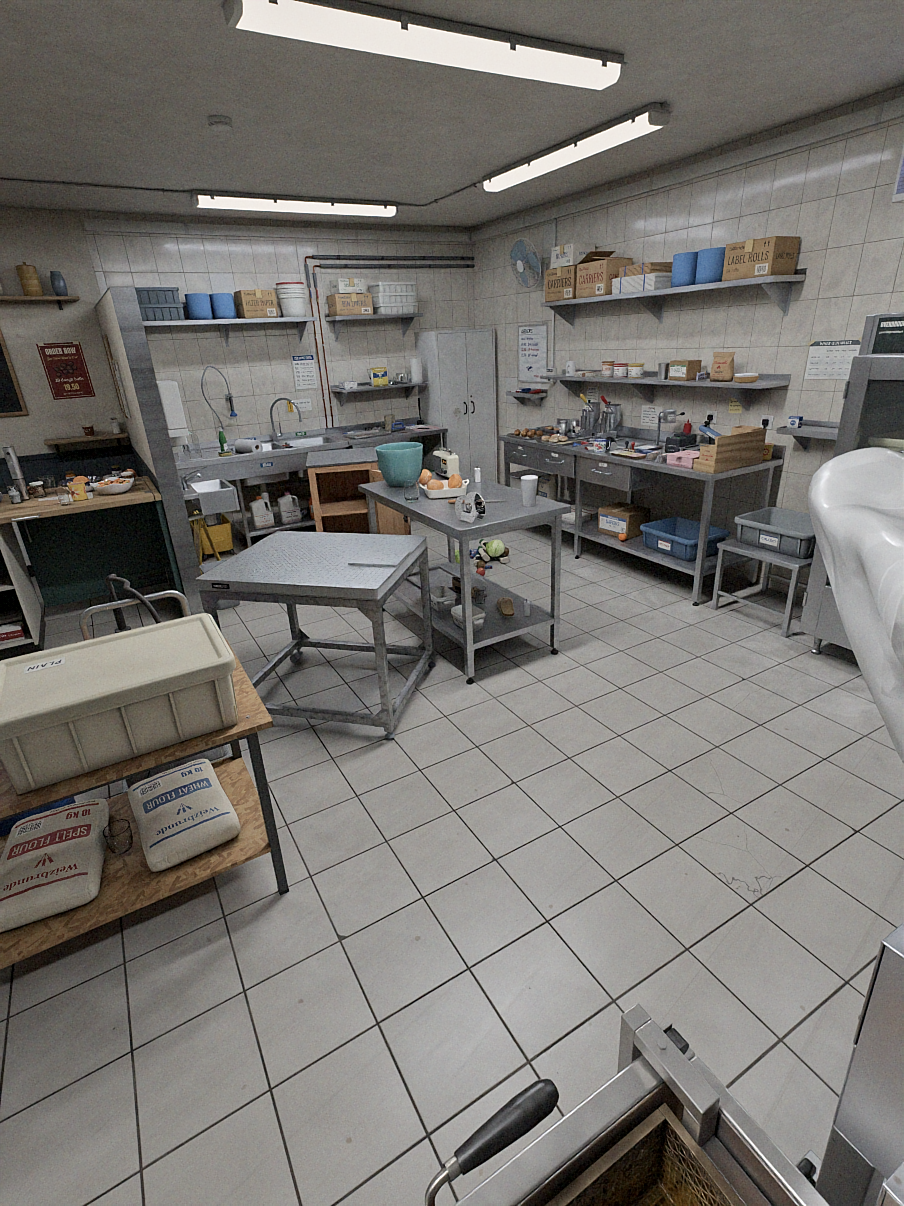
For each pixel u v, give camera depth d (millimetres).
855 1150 702
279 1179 1450
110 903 1911
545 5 2122
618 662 3528
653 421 4931
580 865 2217
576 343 5470
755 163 3820
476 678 3443
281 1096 1601
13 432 5035
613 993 1795
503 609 3655
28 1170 1501
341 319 5733
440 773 2715
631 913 2030
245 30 2181
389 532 4904
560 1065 1631
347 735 3010
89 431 5157
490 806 2511
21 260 4739
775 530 3667
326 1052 1690
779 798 2479
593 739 2883
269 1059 1683
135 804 2193
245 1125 1549
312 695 3367
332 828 2445
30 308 4849
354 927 2034
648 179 4429
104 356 5174
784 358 3930
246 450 5588
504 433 6732
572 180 4618
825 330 3688
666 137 3703
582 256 4938
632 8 2181
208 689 1783
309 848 2356
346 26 2025
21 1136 1564
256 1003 1823
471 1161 584
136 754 1737
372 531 4110
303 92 2730
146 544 4639
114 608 2266
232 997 1846
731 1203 694
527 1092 624
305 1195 1422
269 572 2893
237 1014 1797
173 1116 1578
